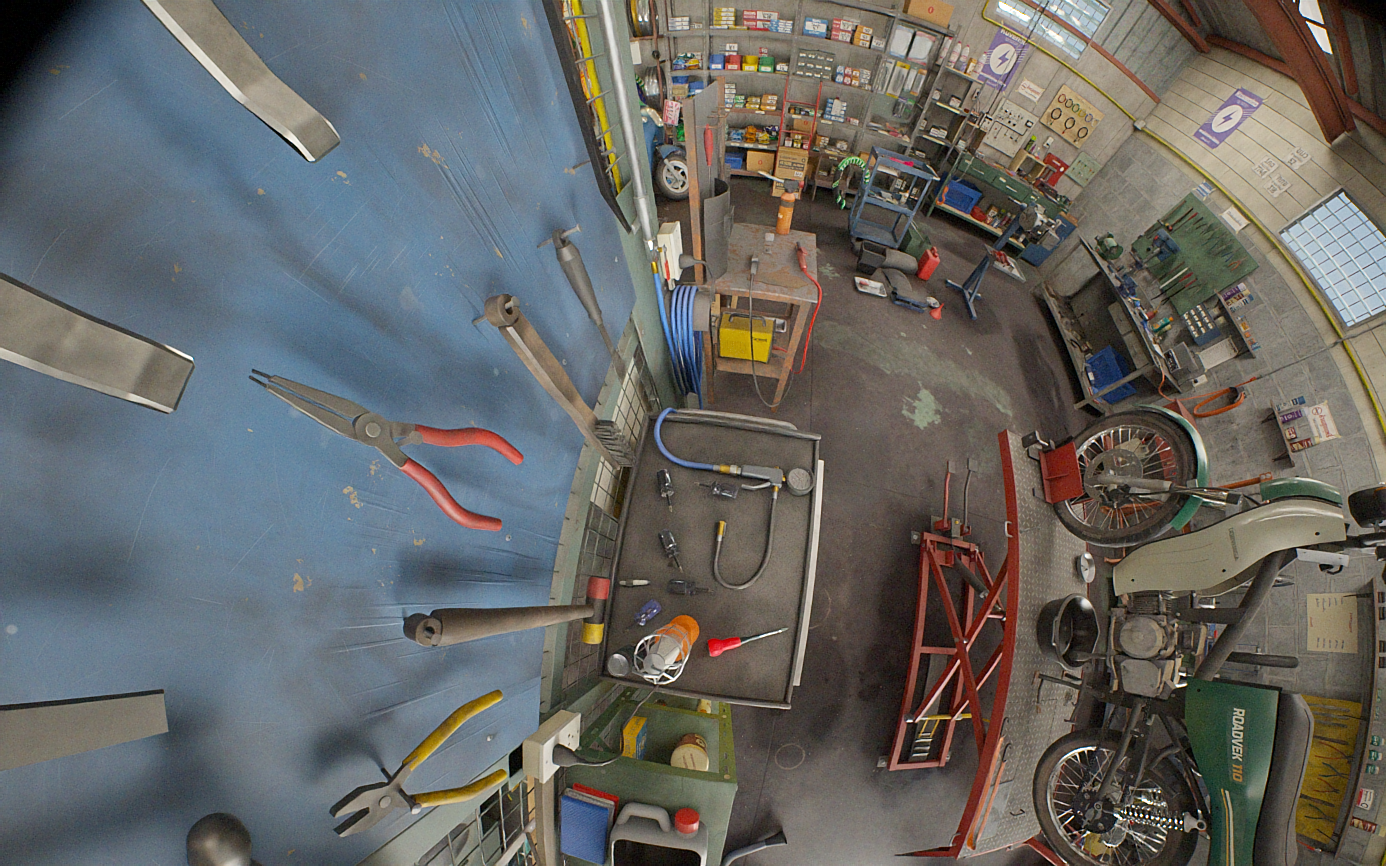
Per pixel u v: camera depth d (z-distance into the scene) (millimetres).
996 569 1518
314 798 63
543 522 307
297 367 52
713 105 372
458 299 124
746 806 1377
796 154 1443
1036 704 676
